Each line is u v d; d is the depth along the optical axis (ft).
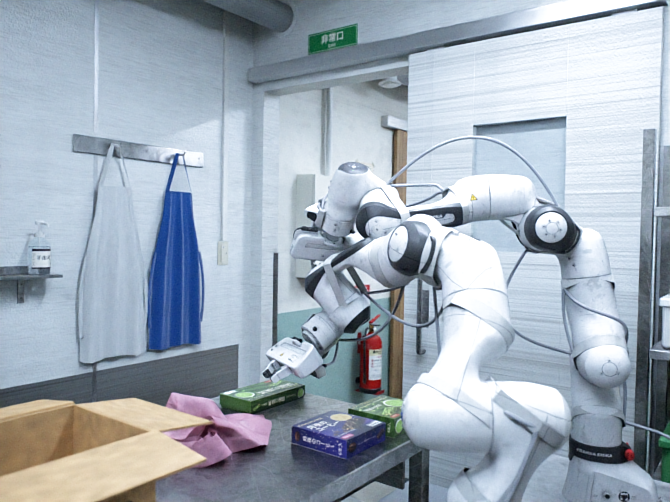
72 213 7.766
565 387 7.068
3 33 7.016
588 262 4.401
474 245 3.317
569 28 6.994
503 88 7.482
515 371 7.430
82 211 7.877
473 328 3.061
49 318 7.562
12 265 7.177
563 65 7.040
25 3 7.208
